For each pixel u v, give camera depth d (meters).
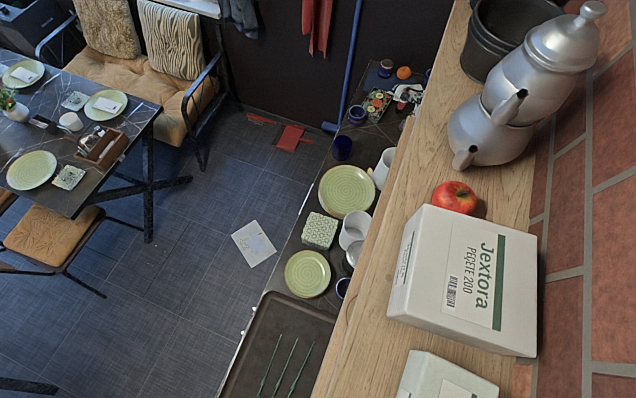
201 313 1.887
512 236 0.400
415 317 0.359
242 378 0.960
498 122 0.408
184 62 1.972
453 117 0.528
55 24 2.200
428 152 0.565
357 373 0.409
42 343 1.805
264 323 1.030
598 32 0.349
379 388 0.401
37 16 2.081
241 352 0.987
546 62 0.364
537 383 0.362
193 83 1.873
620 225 0.332
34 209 1.648
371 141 1.368
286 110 2.381
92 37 2.087
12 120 1.545
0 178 1.447
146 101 1.663
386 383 0.404
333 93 2.022
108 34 2.032
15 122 1.592
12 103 1.504
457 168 0.498
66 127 1.581
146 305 1.904
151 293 1.936
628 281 0.300
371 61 1.590
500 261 0.385
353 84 1.888
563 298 0.373
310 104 2.208
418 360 0.373
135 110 1.635
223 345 1.811
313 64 1.876
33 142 1.538
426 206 0.418
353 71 1.802
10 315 1.870
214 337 1.829
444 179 0.540
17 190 1.420
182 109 1.847
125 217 2.158
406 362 0.410
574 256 0.381
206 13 1.817
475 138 0.489
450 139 0.534
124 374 1.741
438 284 0.372
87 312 1.883
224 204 2.210
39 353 1.782
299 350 0.996
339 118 2.133
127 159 2.368
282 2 1.597
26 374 1.736
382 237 0.492
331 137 2.444
